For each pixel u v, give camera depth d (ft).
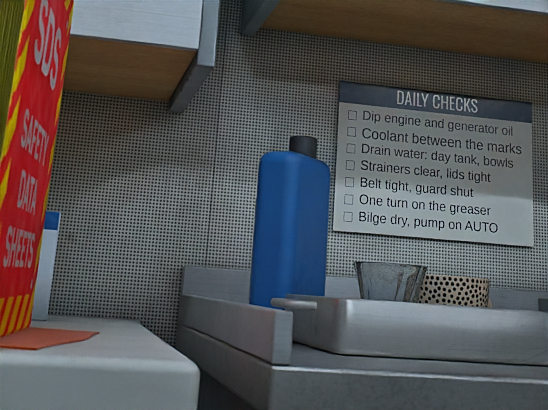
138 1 3.175
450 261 4.211
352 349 2.511
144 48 3.213
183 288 3.871
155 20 3.170
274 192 3.361
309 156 3.542
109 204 3.950
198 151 4.098
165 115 4.110
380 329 2.541
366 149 4.255
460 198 4.289
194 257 3.966
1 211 2.073
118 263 3.891
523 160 4.412
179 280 3.926
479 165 4.355
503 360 2.596
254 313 2.315
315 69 4.327
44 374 1.901
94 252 3.882
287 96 4.260
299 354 2.438
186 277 3.886
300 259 3.318
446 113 4.393
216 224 4.026
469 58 4.518
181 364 1.975
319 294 3.418
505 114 4.459
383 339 2.536
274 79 4.269
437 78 4.451
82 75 3.714
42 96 2.525
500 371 2.322
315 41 4.366
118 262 3.892
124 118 4.067
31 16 2.219
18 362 1.899
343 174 4.198
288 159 3.382
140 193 3.992
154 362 1.965
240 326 2.477
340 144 4.234
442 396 2.125
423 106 4.377
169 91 3.910
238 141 4.150
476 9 3.832
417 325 2.567
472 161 4.353
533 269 4.287
